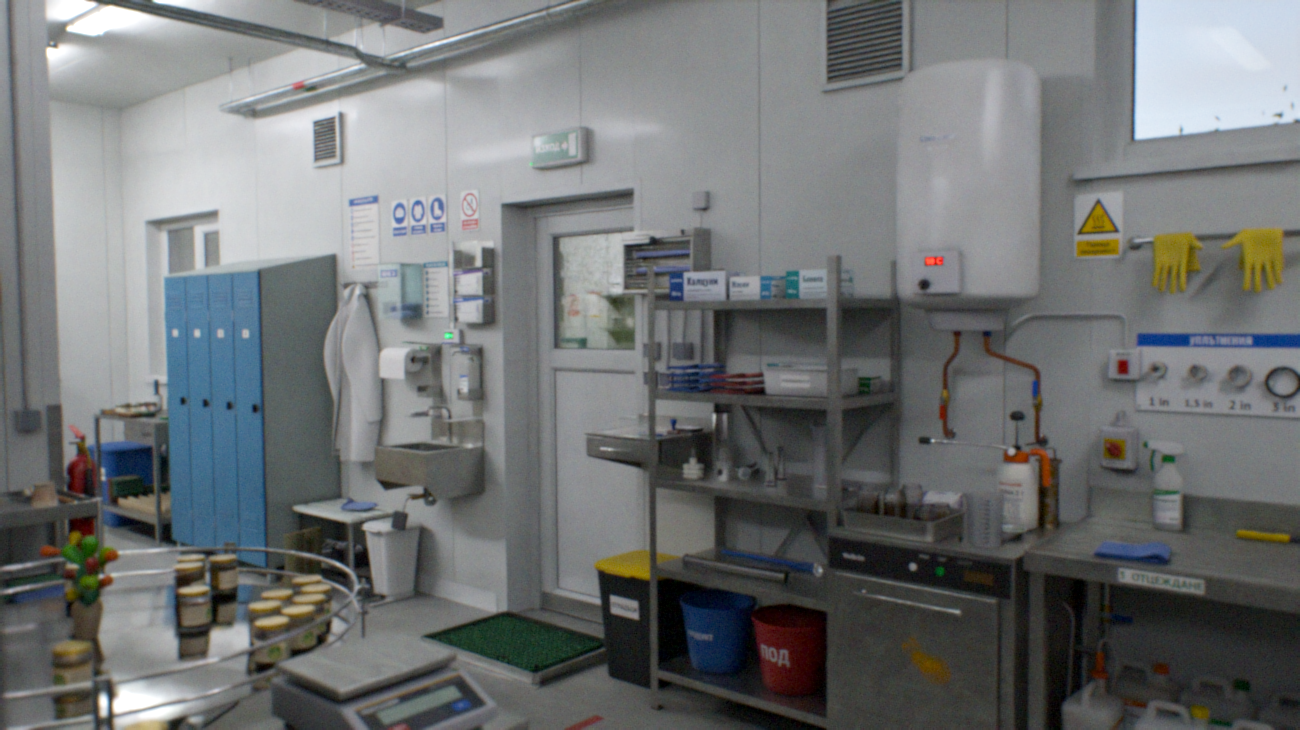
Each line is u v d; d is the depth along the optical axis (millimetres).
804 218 3899
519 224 5143
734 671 3828
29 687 1854
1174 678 3103
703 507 4284
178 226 7633
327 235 6090
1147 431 3124
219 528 6084
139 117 7731
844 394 3477
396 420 5706
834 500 3331
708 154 4189
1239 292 2945
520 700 3995
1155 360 3093
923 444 3614
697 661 3848
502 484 5125
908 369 3640
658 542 4458
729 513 4195
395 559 5384
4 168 3781
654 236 4249
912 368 3630
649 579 4022
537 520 5206
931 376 3584
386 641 1771
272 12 5473
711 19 4150
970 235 3013
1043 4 3277
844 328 3805
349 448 5798
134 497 7311
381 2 4729
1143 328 3120
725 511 4187
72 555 2138
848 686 3134
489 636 4721
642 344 4413
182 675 1909
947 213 3037
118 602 2408
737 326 4129
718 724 3743
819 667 3607
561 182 4762
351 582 5488
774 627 3563
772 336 4019
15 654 2038
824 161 3831
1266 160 2862
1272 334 2888
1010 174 3007
